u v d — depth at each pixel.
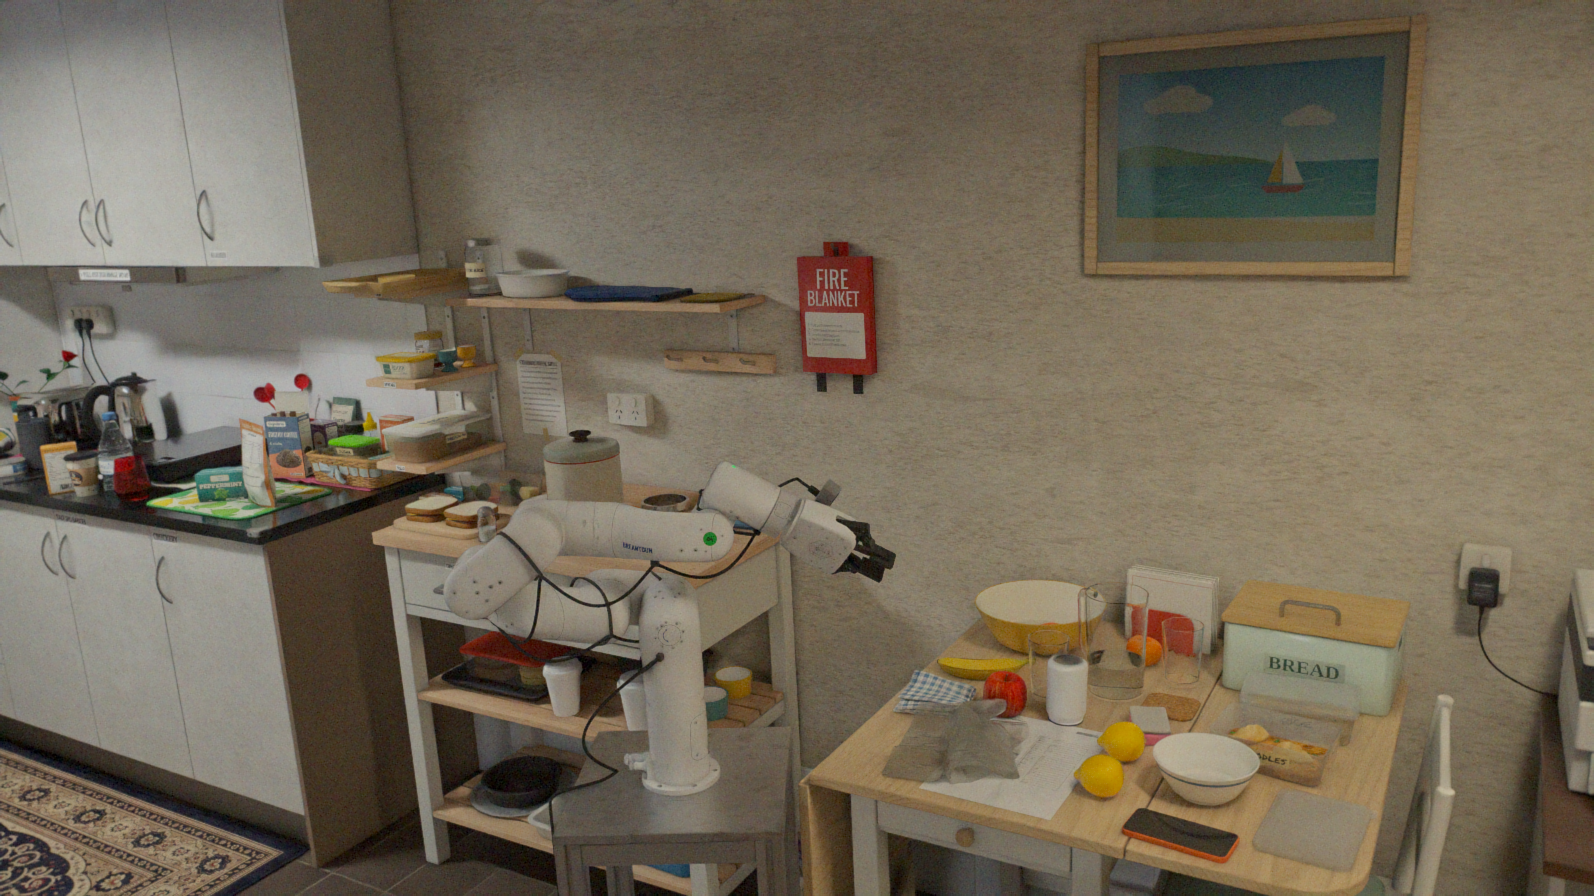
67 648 3.479
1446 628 2.191
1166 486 2.385
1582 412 2.011
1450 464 2.126
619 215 2.887
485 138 3.037
